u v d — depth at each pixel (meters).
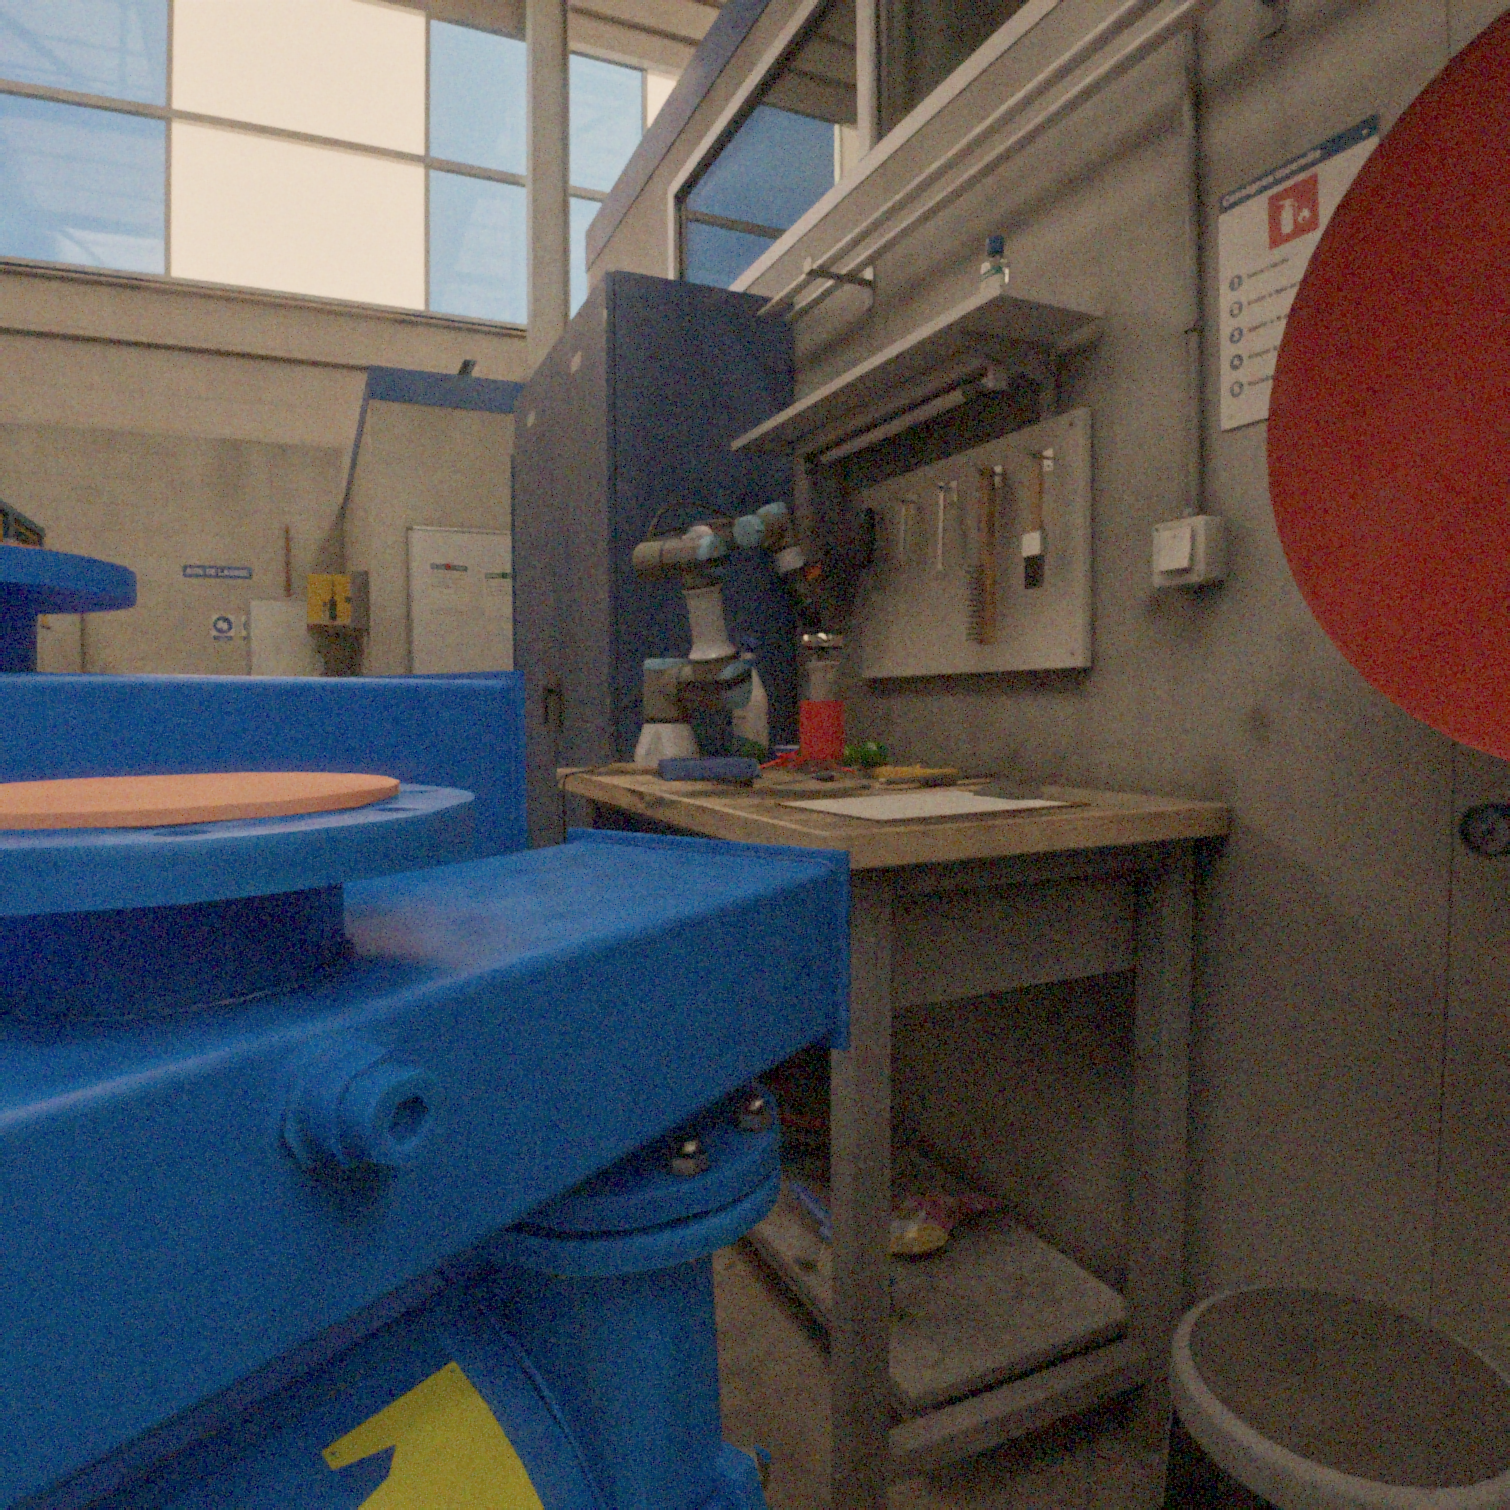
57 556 0.598
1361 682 1.058
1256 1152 1.188
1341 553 0.849
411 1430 0.604
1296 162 1.101
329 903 0.453
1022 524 1.531
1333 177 1.060
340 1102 0.352
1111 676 1.396
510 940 0.502
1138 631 1.348
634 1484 0.636
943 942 1.145
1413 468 0.788
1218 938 1.237
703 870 0.713
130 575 0.682
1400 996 1.023
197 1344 0.333
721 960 0.610
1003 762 1.619
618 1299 0.651
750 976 0.639
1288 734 1.141
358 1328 0.654
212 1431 0.520
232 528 7.699
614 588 2.104
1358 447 0.831
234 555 7.712
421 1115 0.367
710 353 2.175
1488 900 0.941
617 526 2.099
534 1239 0.607
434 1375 0.640
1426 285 0.772
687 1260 0.618
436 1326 0.640
